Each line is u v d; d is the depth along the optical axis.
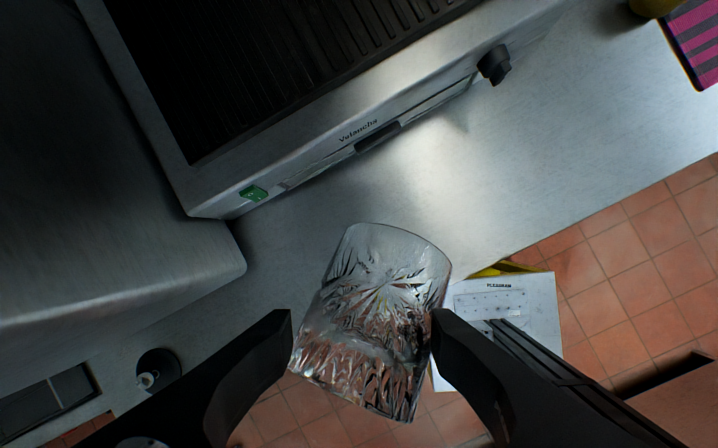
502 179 0.330
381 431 1.240
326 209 0.347
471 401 0.109
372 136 0.299
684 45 0.308
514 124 0.327
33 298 0.130
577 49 0.320
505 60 0.244
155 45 0.240
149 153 0.264
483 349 0.107
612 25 0.316
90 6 0.260
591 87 0.319
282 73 0.232
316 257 0.350
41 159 0.166
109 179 0.205
